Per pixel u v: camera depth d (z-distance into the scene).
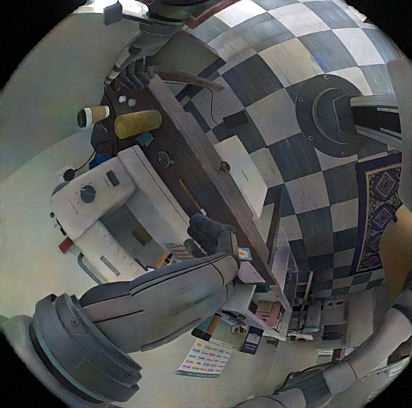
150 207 0.363
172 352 0.509
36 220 0.243
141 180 0.332
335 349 0.787
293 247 1.283
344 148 0.585
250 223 0.493
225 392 0.562
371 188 0.620
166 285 0.054
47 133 0.227
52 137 0.272
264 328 0.615
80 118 0.235
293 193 0.980
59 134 0.302
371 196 0.645
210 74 0.672
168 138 0.301
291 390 0.061
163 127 0.287
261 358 1.099
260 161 0.954
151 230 0.448
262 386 0.949
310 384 0.059
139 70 0.156
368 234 0.792
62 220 0.175
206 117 0.903
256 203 0.810
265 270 0.450
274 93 0.627
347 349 0.632
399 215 0.483
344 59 0.236
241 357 0.870
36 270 0.196
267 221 0.959
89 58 0.123
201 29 0.416
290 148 0.804
